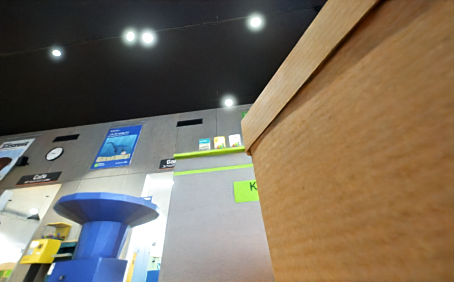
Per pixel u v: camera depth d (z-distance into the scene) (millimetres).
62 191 4289
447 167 111
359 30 187
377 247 136
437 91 119
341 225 161
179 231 1149
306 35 261
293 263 204
